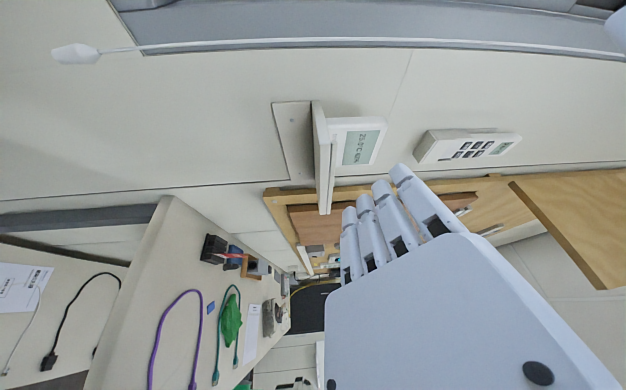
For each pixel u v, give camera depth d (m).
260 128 0.247
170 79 0.180
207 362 0.390
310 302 2.261
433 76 0.204
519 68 0.201
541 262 1.226
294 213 0.396
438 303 0.051
